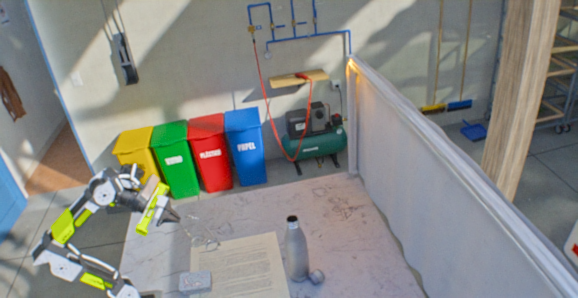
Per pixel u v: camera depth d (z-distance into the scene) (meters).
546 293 0.594
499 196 0.709
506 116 0.916
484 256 0.793
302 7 2.767
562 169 2.812
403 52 3.114
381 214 2.671
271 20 2.739
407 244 1.259
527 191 2.657
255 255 1.398
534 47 0.791
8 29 3.524
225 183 3.061
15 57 3.631
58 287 2.327
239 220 1.574
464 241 0.897
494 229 0.740
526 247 0.583
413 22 2.984
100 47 2.624
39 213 3.063
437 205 1.006
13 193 3.013
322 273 1.244
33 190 3.393
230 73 2.940
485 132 3.420
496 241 0.736
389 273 1.256
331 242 1.415
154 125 3.047
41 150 3.949
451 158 0.818
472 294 0.866
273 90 3.087
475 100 3.523
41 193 3.334
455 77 3.340
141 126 3.028
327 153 3.147
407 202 1.236
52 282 2.368
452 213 0.933
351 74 1.495
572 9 3.076
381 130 1.363
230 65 2.906
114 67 2.727
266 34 2.828
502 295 0.733
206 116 3.028
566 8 3.059
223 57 2.861
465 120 3.631
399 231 1.362
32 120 3.857
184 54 2.788
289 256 1.193
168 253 1.444
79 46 2.584
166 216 1.015
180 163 2.875
